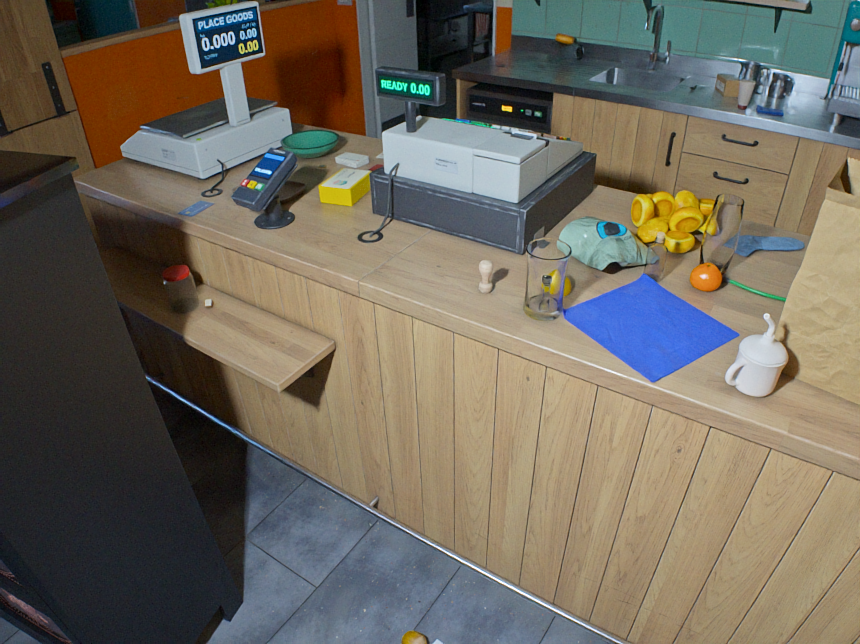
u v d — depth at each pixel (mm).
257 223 1421
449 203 1315
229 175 1702
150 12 4753
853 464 797
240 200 1341
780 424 852
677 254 1275
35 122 2407
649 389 939
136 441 1110
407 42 4074
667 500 1074
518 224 1243
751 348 873
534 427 1176
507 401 1182
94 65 2601
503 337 1059
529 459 1233
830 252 813
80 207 897
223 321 1474
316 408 1618
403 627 1533
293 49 3584
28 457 879
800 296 871
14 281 810
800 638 1057
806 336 891
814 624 1020
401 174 1375
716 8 2574
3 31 2182
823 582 963
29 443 877
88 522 1019
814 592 985
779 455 895
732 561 1059
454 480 1429
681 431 980
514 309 1113
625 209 1463
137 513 1142
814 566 958
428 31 6293
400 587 1631
